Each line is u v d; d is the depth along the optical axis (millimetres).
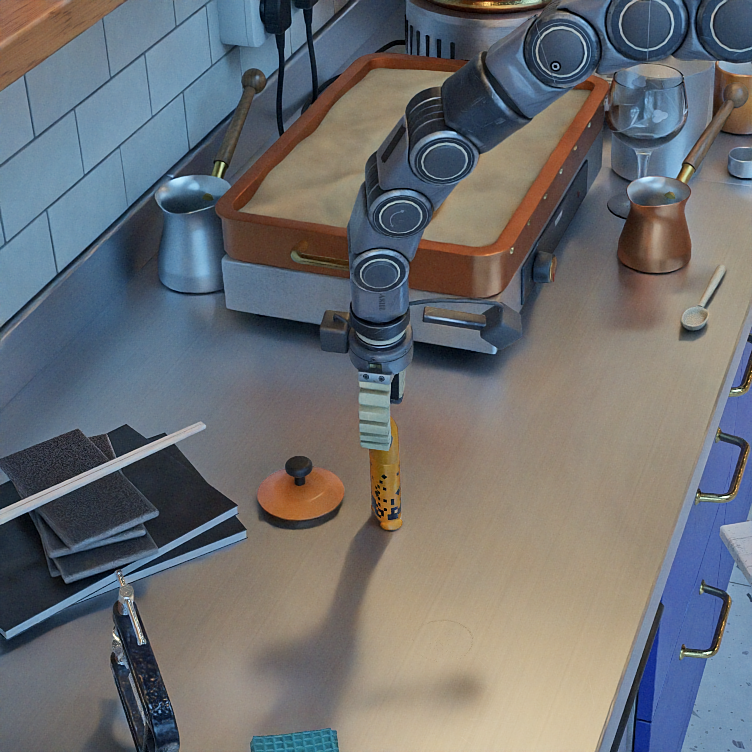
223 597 1279
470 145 1045
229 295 1619
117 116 1647
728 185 1857
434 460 1424
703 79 1803
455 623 1243
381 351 1197
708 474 1902
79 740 1153
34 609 1247
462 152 1047
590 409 1483
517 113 1030
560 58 993
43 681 1205
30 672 1214
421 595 1272
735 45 960
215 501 1355
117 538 1284
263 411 1499
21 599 1257
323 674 1201
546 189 1585
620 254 1709
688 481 1386
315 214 1572
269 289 1596
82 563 1269
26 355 1540
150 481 1382
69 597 1258
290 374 1551
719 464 2009
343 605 1266
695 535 1880
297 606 1266
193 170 1818
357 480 1403
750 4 947
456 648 1220
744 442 1893
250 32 1823
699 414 1470
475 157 1053
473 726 1151
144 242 1734
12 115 1461
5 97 1446
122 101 1651
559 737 1139
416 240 1111
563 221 1709
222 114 1884
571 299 1652
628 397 1497
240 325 1631
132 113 1676
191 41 1776
